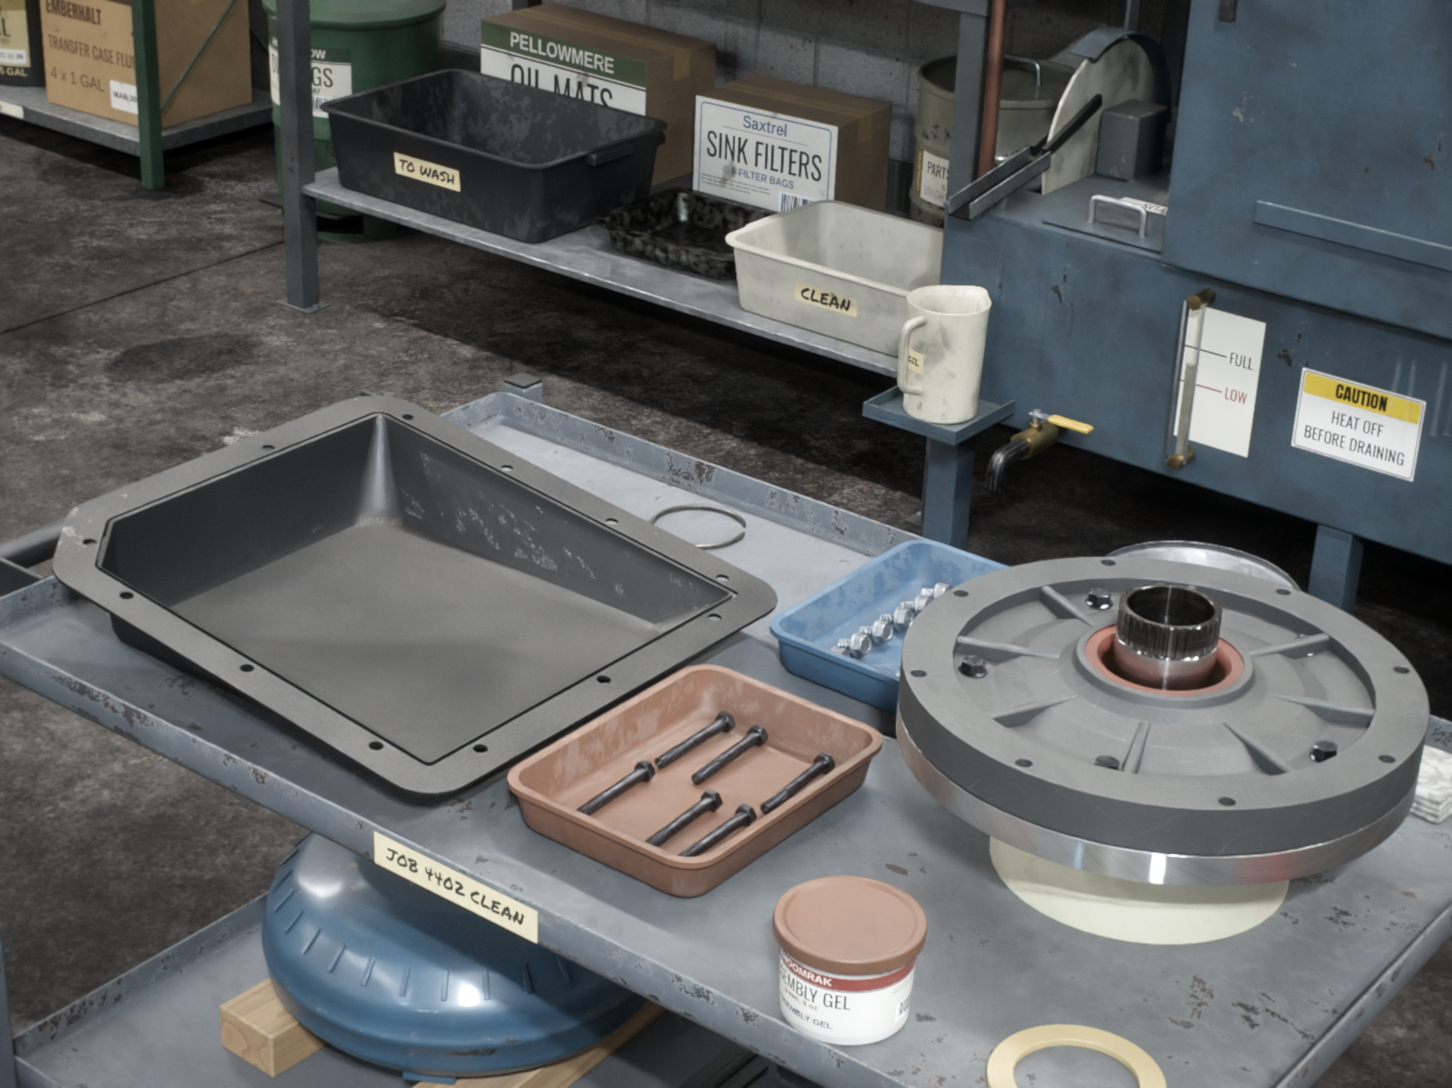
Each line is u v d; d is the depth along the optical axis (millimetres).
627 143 4494
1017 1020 1421
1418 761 1464
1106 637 1537
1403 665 1537
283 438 1908
